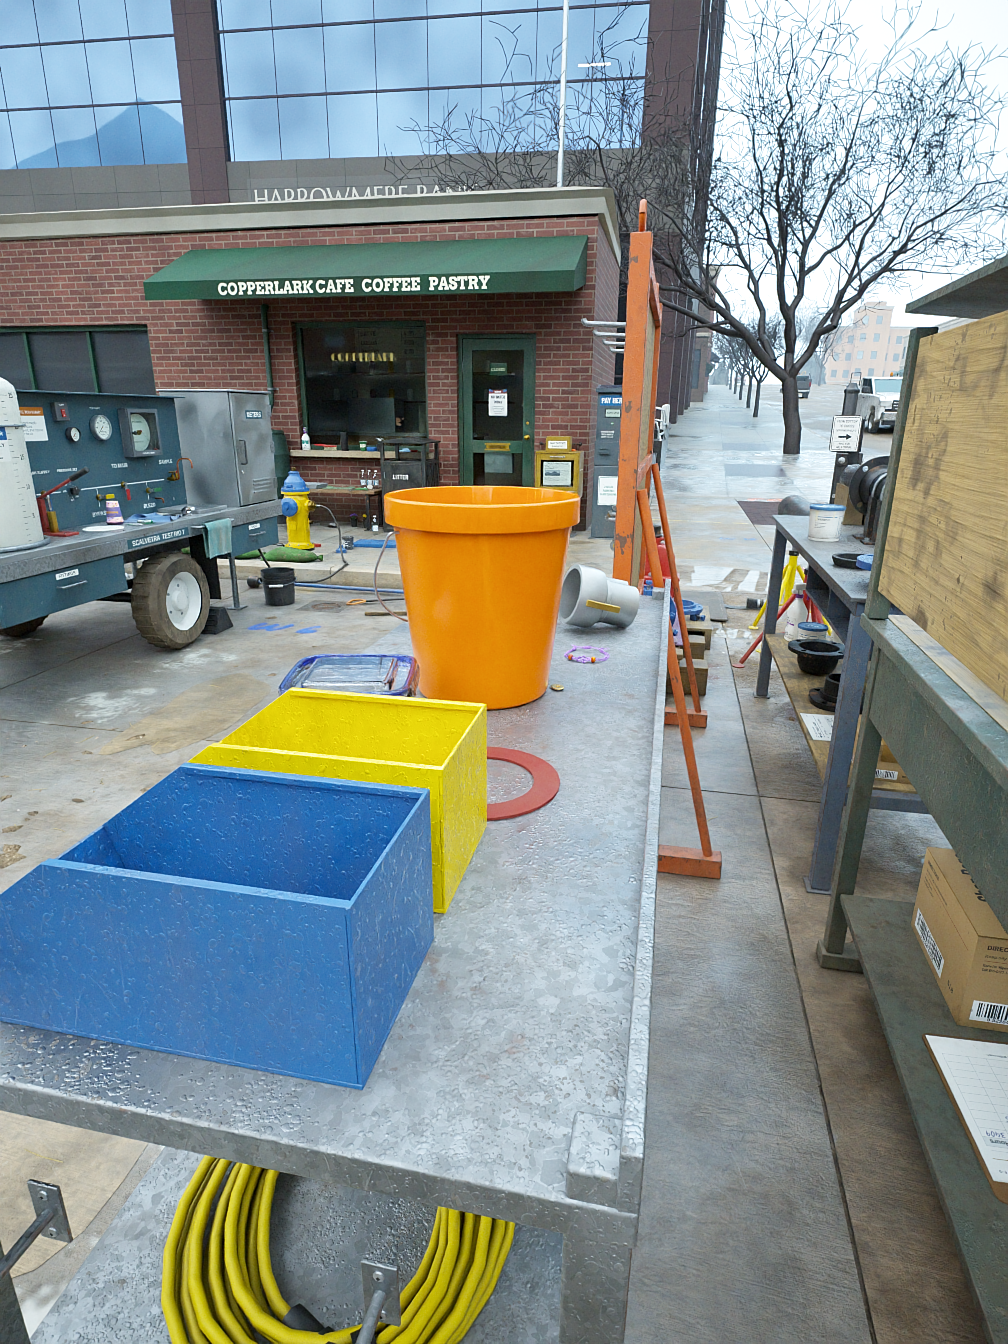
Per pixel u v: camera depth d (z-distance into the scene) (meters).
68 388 9.817
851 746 1.998
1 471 3.078
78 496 3.852
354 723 0.721
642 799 0.783
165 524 3.998
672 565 3.104
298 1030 0.438
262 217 8.500
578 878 0.648
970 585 1.087
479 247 7.930
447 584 0.943
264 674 3.895
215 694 3.608
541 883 0.641
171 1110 0.429
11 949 0.467
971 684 1.194
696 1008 1.720
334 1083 0.445
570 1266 0.398
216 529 4.327
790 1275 1.186
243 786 0.561
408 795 0.529
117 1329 0.656
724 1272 1.189
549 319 8.243
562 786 0.809
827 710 2.606
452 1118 0.426
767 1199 1.301
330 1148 0.408
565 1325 0.414
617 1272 0.392
